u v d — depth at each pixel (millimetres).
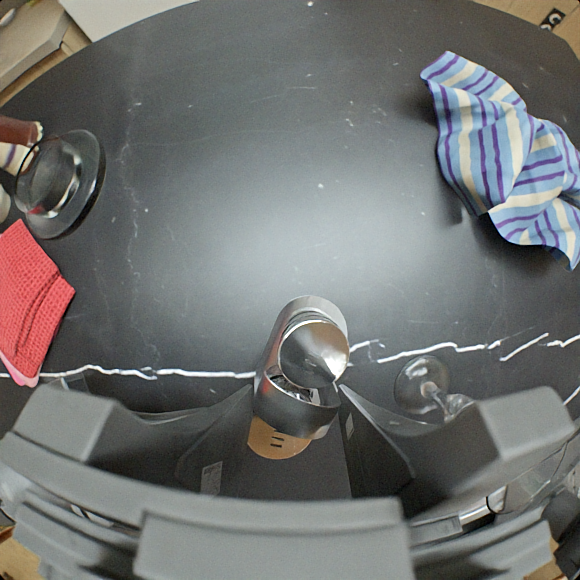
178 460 53
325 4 257
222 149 258
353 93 254
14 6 266
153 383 258
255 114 257
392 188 252
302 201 255
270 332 255
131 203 260
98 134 263
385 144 253
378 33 254
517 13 348
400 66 253
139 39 264
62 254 263
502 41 248
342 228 254
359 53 255
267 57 258
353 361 252
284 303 255
